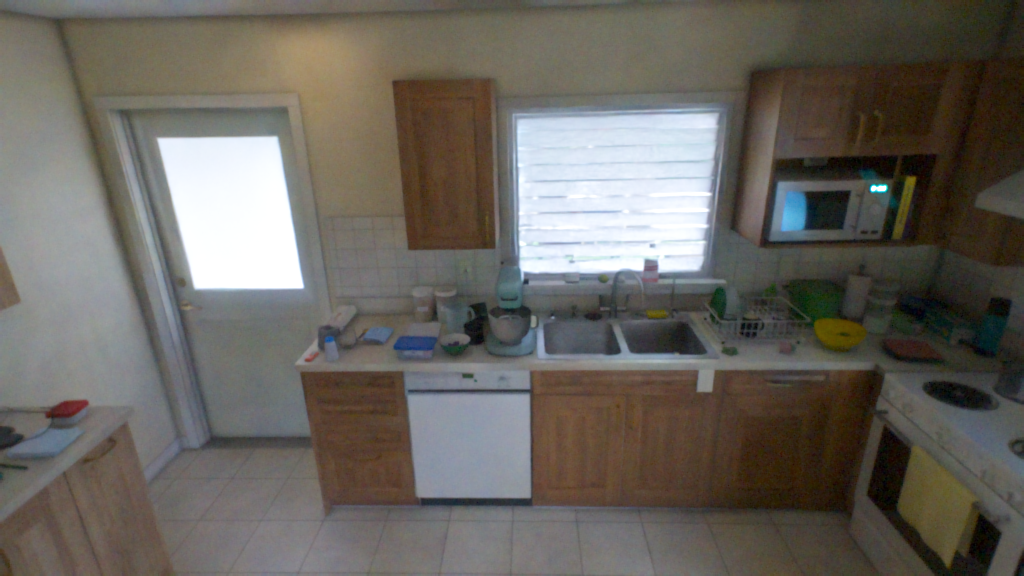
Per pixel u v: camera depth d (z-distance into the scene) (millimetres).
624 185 2823
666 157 2765
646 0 2455
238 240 3111
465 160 2473
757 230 2539
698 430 2630
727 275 2949
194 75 2698
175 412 3403
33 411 2208
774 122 2359
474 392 2623
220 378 3421
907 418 2222
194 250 3142
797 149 2347
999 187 2039
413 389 2601
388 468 2770
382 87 2683
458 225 2581
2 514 1696
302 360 2574
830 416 2566
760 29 2534
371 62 2645
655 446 2664
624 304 3017
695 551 2611
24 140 2453
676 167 2831
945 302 2827
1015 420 2006
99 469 2107
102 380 2867
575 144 2839
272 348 3333
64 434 2020
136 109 2766
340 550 2671
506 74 2641
